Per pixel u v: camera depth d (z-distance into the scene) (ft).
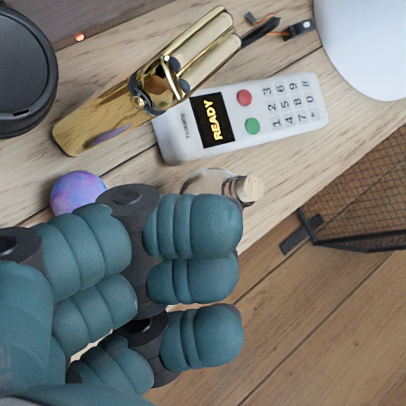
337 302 4.081
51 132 1.340
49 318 0.364
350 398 4.017
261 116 1.575
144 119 1.065
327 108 1.833
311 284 3.981
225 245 0.425
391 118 1.986
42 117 1.007
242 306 3.662
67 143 1.306
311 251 4.023
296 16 1.821
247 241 1.600
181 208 0.427
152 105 1.035
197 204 0.427
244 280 3.699
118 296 0.459
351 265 4.202
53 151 1.350
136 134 1.469
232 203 0.439
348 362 4.055
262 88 1.590
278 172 1.692
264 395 3.653
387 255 4.413
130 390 0.475
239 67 1.673
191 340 0.480
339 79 1.880
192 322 0.488
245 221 1.606
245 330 3.648
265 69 1.723
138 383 0.478
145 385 0.484
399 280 4.440
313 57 1.833
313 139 1.783
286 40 1.769
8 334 0.322
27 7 1.239
